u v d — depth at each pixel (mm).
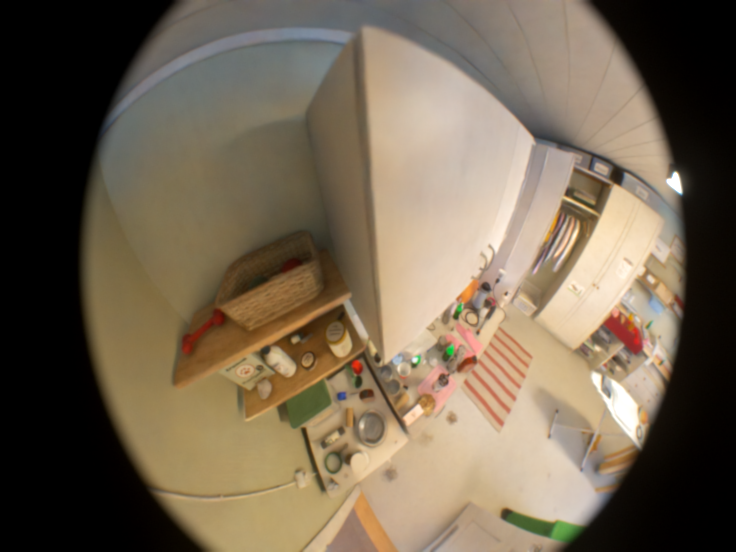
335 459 585
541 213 749
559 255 1423
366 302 367
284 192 370
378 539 504
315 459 574
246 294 239
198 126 172
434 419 1255
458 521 522
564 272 1453
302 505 312
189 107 138
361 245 252
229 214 301
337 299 353
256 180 313
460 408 1290
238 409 365
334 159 230
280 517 196
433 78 132
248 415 342
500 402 1231
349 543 465
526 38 148
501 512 476
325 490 506
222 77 156
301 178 381
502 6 99
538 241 817
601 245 842
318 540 206
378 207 175
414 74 119
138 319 118
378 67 101
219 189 262
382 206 178
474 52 292
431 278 363
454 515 590
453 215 293
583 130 450
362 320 530
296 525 212
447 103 159
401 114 136
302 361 482
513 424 1033
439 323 1148
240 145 254
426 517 623
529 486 540
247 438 326
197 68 107
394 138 145
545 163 624
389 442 654
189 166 193
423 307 423
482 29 187
